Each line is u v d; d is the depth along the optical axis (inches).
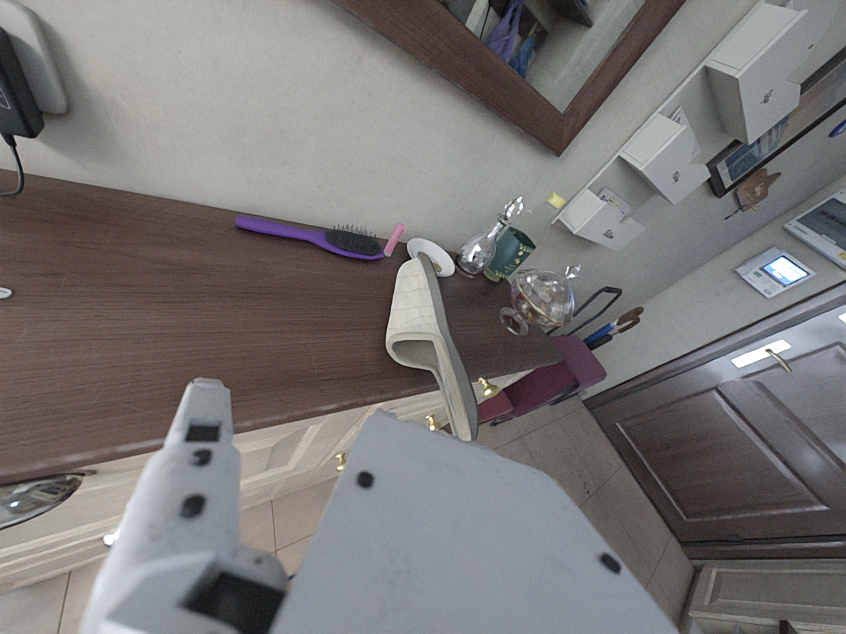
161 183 13.06
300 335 12.12
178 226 12.55
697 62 18.21
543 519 2.92
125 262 10.40
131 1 8.67
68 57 9.09
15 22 7.90
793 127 28.44
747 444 58.74
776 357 53.85
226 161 13.32
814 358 51.61
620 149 22.24
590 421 82.14
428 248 21.72
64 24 8.54
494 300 22.90
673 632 2.05
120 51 9.41
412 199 19.18
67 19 8.48
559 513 3.15
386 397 12.43
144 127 11.24
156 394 8.41
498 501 2.95
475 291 22.28
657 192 27.64
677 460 68.42
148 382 8.50
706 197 35.52
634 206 30.07
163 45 9.66
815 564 50.11
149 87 10.37
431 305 12.52
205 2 9.24
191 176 13.29
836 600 42.52
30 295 8.37
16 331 7.71
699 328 64.78
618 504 66.12
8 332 7.62
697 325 65.07
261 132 12.88
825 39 20.46
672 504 69.19
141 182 12.73
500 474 3.57
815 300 50.89
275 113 12.48
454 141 16.76
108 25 8.87
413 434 3.79
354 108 13.45
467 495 2.86
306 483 32.35
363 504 2.23
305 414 10.32
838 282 49.15
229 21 9.78
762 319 56.45
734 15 16.35
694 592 56.71
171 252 11.59
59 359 7.81
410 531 2.13
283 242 15.20
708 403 63.76
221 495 2.13
